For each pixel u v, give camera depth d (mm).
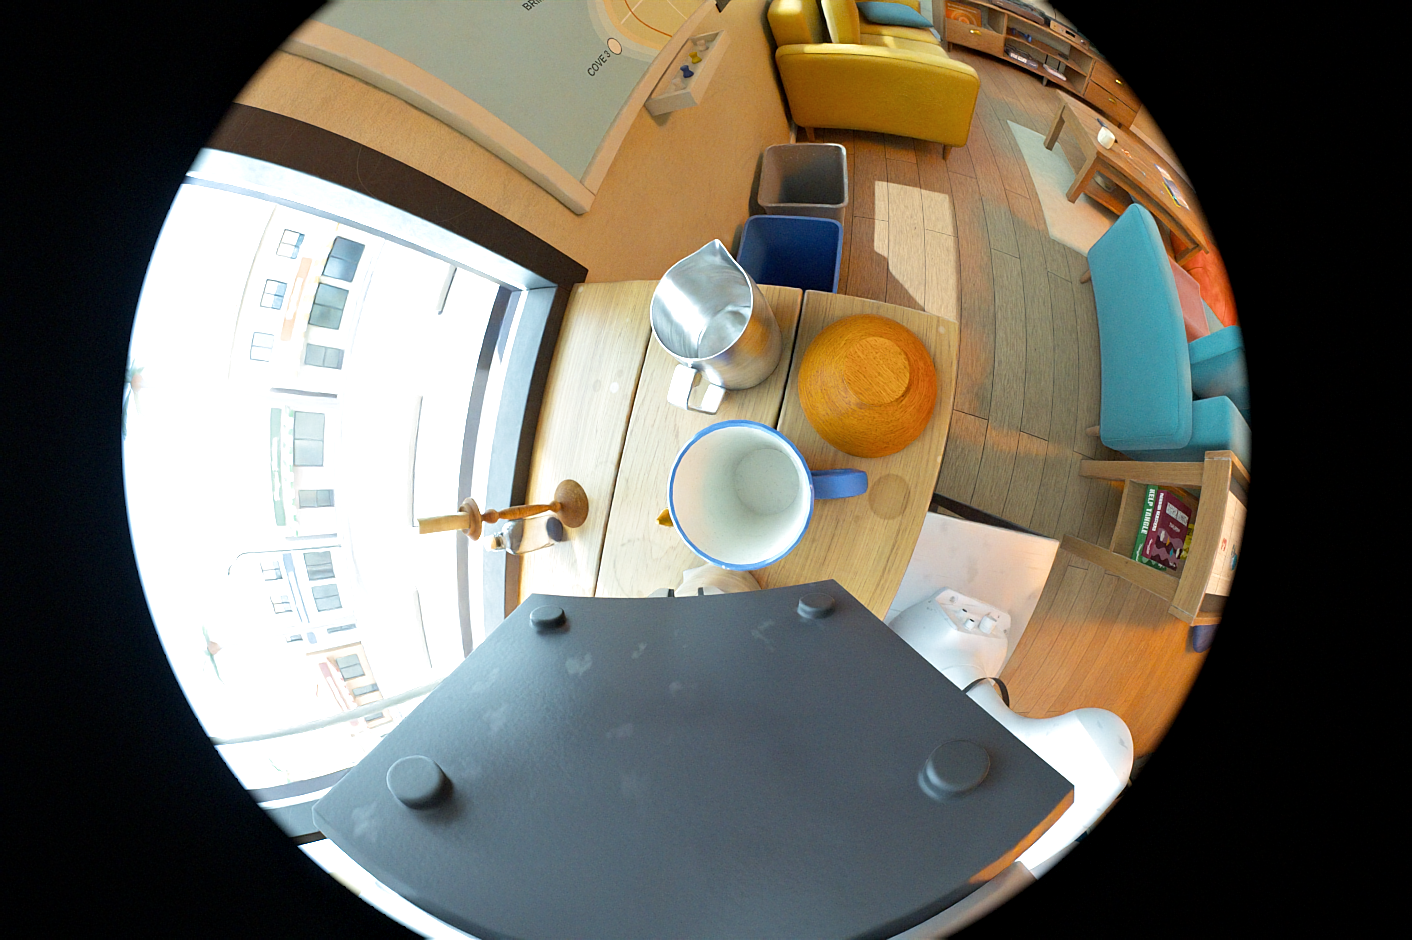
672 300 236
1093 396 562
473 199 220
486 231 249
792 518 204
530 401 376
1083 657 407
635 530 323
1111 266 300
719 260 203
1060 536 625
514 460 376
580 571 355
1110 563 317
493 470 398
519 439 374
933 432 212
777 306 271
